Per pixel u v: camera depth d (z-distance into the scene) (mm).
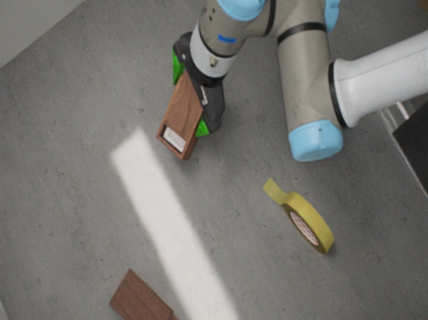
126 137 935
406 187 916
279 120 938
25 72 957
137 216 911
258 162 926
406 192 915
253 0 585
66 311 886
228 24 611
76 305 887
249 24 616
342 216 909
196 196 916
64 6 950
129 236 906
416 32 964
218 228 907
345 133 933
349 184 918
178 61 802
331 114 597
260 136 933
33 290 892
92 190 920
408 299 884
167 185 920
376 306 883
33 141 935
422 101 942
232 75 953
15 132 938
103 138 935
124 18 973
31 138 936
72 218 912
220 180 921
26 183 923
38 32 955
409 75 556
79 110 944
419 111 891
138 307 856
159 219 910
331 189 917
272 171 923
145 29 969
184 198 916
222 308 884
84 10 976
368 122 936
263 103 944
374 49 959
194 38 686
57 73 956
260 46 962
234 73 953
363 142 930
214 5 609
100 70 956
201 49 674
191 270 895
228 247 901
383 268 893
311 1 628
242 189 918
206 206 913
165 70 955
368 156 926
